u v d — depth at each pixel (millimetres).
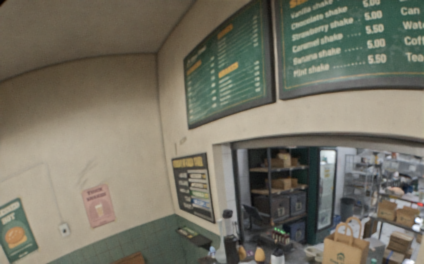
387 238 3979
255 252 1552
